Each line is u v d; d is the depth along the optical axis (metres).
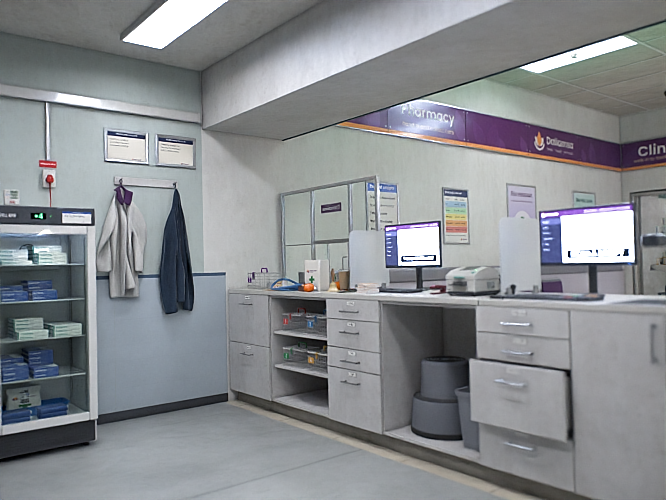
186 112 4.731
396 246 4.030
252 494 2.901
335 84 3.715
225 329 4.925
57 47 4.177
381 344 3.531
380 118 6.081
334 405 3.849
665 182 8.800
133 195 4.480
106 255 4.259
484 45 3.100
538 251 3.369
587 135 8.704
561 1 2.591
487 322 2.918
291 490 2.940
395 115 6.216
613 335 2.434
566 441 2.542
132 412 4.418
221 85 4.591
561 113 8.279
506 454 2.836
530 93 7.819
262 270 5.167
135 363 4.449
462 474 3.106
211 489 2.978
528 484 2.822
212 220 4.883
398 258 4.016
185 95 4.770
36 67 4.088
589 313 2.513
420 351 3.720
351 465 3.284
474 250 6.990
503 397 2.777
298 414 4.279
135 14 3.738
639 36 5.959
